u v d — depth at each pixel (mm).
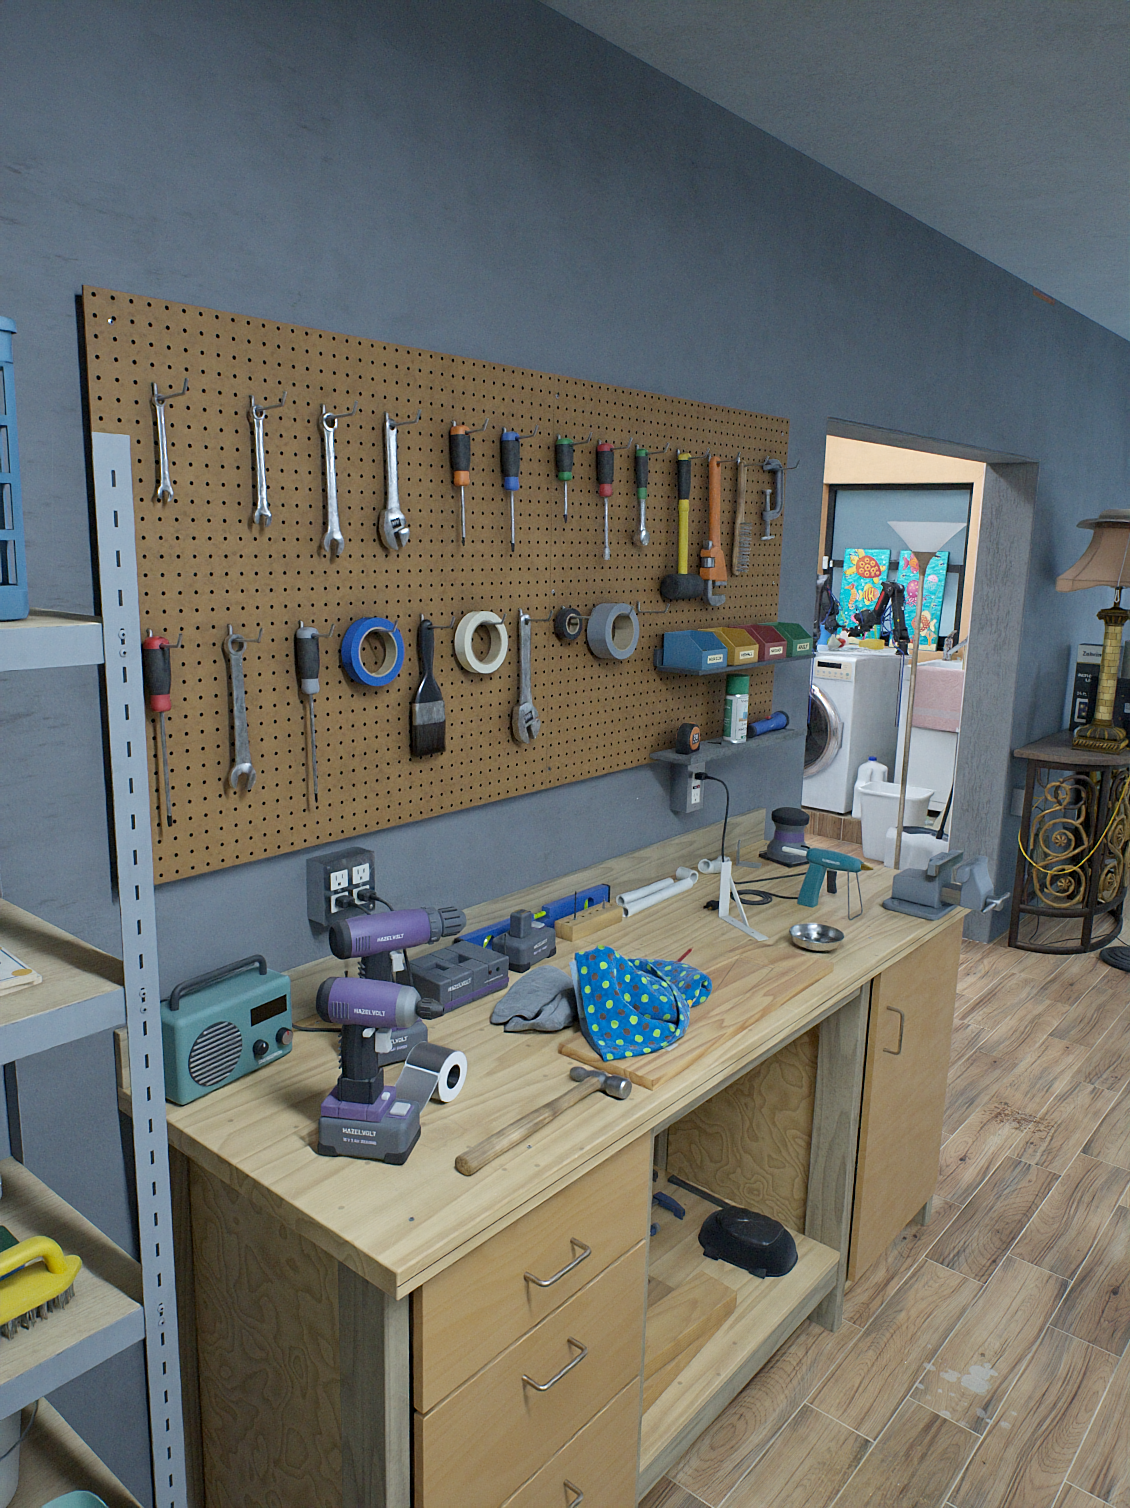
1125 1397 2246
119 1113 1623
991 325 3759
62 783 1483
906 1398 2230
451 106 1825
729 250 2500
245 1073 1636
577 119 2059
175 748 1577
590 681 2297
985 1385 2266
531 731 2133
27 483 1391
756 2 1926
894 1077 2402
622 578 2330
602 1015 1744
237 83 1529
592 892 2367
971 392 3710
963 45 2073
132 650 1092
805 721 3129
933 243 3315
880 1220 2467
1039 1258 2674
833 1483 2024
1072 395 4540
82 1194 1596
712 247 2448
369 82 1695
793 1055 2418
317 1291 1436
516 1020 1800
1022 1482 2037
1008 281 3819
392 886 1982
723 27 2024
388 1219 1317
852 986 2098
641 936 2258
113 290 1413
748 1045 1800
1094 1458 2095
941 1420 2175
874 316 3091
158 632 1531
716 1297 2104
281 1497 1574
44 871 1482
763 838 2994
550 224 2044
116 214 1428
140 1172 1187
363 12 1668
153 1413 1246
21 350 1362
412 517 1856
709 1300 2095
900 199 3025
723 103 2382
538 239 2026
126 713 1097
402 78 1741
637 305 2275
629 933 2273
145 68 1429
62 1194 1572
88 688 1492
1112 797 4563
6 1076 1474
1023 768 4771
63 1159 1565
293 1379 1507
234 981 1660
